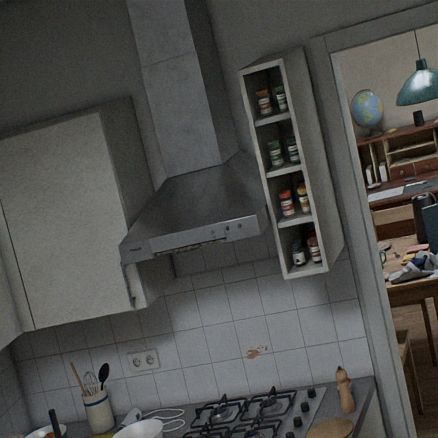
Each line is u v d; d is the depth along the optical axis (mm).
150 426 4112
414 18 3712
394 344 4120
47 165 4002
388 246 6344
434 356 6462
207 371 4363
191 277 4279
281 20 3891
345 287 4060
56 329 4569
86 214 3997
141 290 3998
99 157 3917
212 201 3756
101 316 4473
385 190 7827
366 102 7966
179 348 4381
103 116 3905
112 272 4022
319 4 3827
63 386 4632
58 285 4121
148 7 3807
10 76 4342
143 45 3851
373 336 4067
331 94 3884
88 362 4555
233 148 4001
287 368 4233
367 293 4031
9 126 4403
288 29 3890
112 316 4454
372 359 4105
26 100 4344
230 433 3895
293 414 3971
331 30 3836
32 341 4628
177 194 3863
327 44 3842
